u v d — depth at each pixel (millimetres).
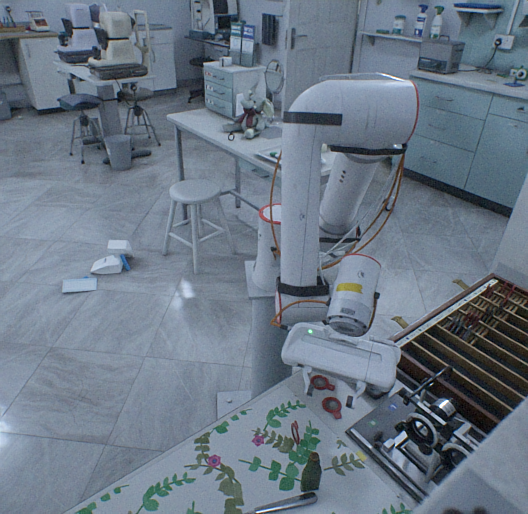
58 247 2783
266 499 700
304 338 794
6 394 1827
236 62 2634
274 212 1160
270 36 5255
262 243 1171
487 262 2737
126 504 689
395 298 2416
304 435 798
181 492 707
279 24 5179
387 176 3855
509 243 2301
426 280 2563
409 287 2503
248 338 2134
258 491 711
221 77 2527
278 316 925
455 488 216
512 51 3320
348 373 754
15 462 1579
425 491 703
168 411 1773
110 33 3311
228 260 2698
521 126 2921
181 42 6323
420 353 978
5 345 2061
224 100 2584
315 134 790
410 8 3850
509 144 3019
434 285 2524
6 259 2659
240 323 2221
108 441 1656
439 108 3336
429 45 3274
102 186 3564
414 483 718
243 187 3602
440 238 2973
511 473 224
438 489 217
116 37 3348
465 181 3365
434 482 726
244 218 3155
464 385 908
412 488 712
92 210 3212
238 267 2637
